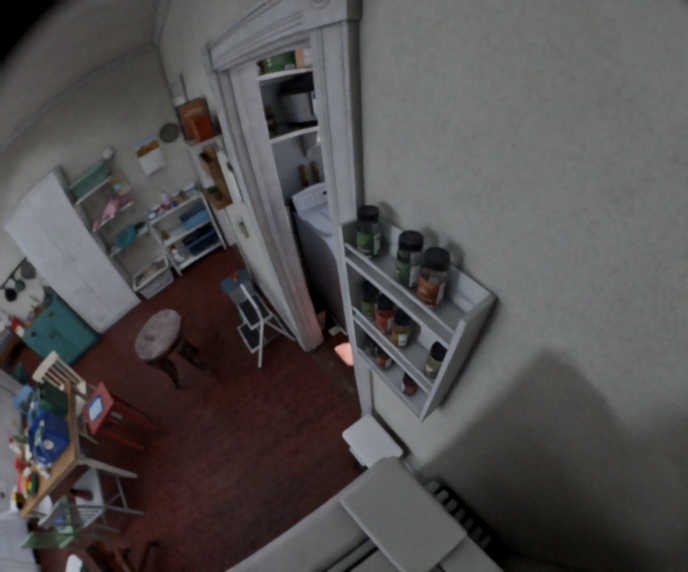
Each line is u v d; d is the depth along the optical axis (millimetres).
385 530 228
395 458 267
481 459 744
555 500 523
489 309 388
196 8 330
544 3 77
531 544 796
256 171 1002
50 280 1509
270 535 1552
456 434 790
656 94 75
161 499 1587
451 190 324
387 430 1582
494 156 244
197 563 1366
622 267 200
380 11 175
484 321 418
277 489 1730
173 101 1483
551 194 222
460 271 401
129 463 1700
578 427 365
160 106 1543
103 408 1341
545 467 496
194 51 580
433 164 316
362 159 412
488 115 213
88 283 1963
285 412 2040
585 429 353
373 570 217
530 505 643
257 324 1918
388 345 636
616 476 328
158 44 915
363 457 1348
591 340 278
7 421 1283
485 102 204
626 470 304
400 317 548
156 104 1492
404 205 413
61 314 1757
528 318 349
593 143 153
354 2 169
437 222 382
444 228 379
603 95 114
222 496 1668
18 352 2282
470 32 147
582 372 313
